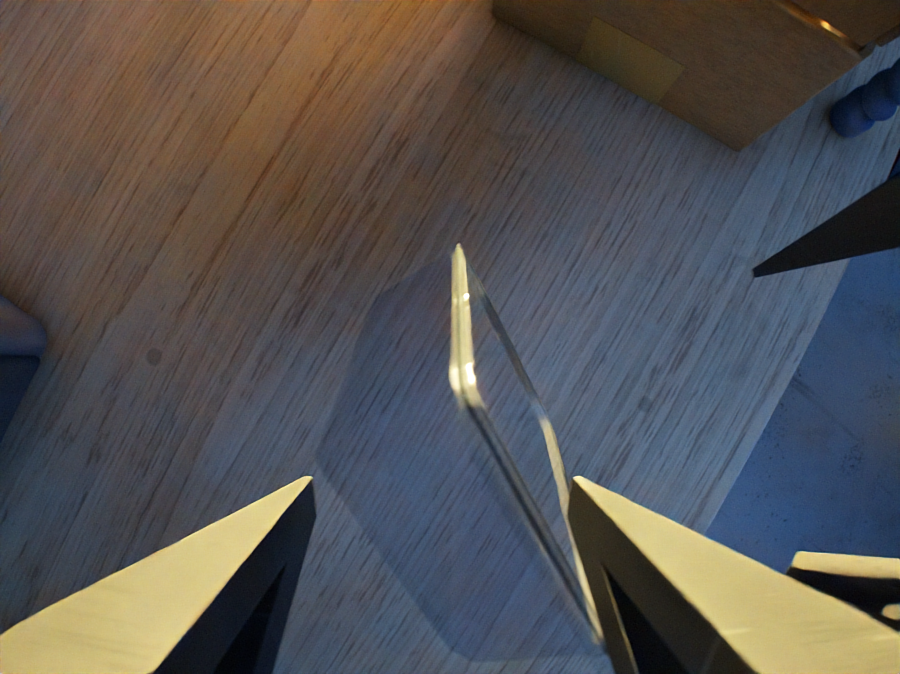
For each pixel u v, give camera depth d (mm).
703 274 310
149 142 315
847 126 299
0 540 311
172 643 61
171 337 312
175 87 316
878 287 429
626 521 95
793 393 428
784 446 427
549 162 312
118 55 316
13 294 314
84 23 317
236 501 310
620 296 310
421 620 307
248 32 316
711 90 274
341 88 314
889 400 427
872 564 102
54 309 313
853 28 188
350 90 314
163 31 316
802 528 425
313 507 117
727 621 66
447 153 313
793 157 311
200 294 313
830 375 428
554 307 310
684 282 310
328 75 315
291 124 314
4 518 311
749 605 69
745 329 309
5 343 272
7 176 316
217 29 316
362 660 307
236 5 316
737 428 308
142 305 313
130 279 313
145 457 311
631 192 311
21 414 312
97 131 315
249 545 86
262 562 89
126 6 317
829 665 56
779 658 59
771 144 311
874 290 429
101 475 311
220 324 312
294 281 312
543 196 312
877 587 95
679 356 309
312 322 312
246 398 311
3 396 282
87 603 67
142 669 57
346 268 312
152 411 311
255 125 314
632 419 309
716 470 308
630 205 311
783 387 308
